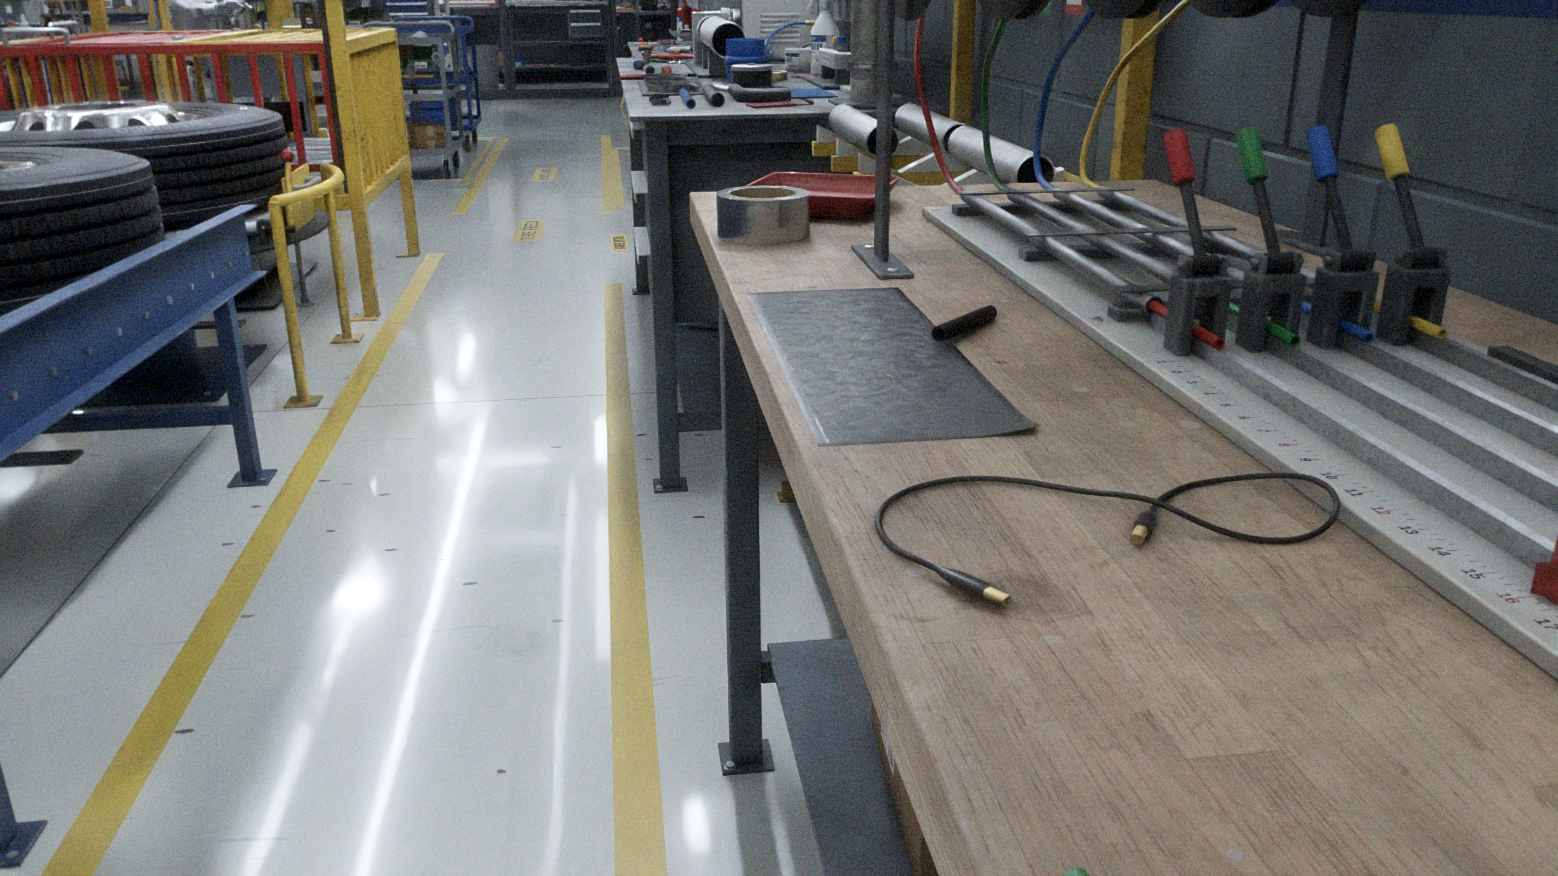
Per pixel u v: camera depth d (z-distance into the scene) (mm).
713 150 2866
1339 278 936
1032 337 1036
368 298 4631
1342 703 512
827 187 1692
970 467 762
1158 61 1855
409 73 8269
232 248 3161
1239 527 677
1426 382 857
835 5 4256
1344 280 937
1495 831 435
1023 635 567
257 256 4933
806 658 1931
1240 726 497
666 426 3029
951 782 464
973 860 425
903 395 893
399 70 5451
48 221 2375
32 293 2369
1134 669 539
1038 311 1116
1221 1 1256
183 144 3415
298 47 4308
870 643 589
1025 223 1321
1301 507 702
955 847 448
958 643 560
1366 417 809
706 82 3607
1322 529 660
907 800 1484
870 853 1500
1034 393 896
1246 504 706
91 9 5188
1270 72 1545
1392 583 613
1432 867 418
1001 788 460
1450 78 1216
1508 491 691
